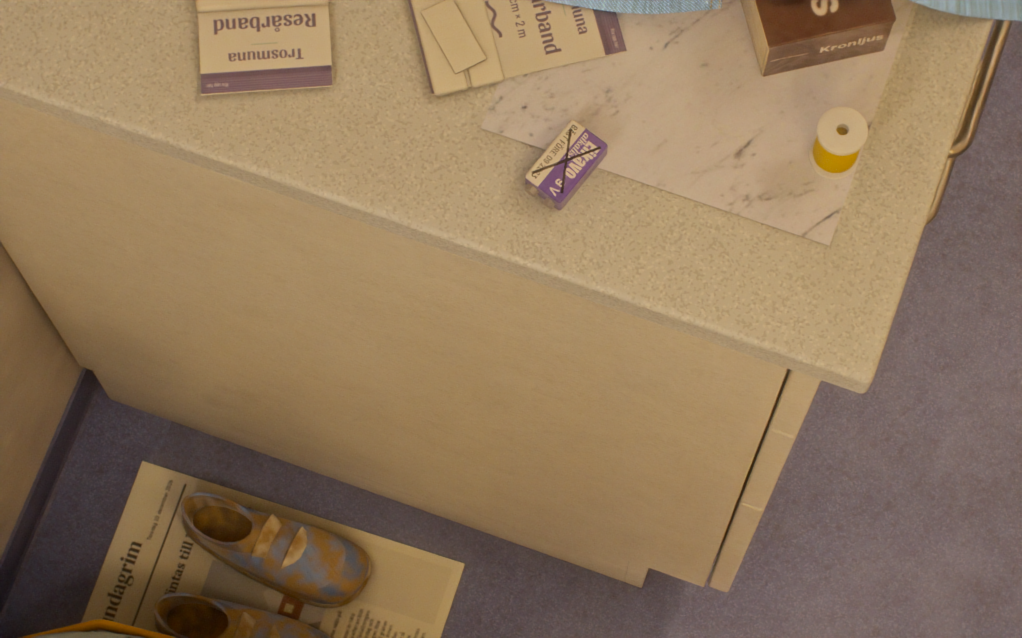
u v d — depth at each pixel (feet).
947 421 7.145
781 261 4.529
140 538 7.049
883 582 7.008
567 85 4.627
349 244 4.817
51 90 4.634
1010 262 7.285
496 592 7.005
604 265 4.528
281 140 4.603
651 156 4.585
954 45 4.652
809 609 6.987
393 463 6.596
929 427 7.140
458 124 4.610
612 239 4.543
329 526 7.056
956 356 7.202
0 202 5.475
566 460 5.863
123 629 6.207
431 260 4.723
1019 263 7.284
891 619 6.977
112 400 7.175
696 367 4.764
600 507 6.206
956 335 7.220
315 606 6.989
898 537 7.046
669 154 4.586
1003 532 7.049
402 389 5.779
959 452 7.118
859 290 4.512
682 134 4.598
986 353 7.204
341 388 5.991
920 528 7.053
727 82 4.628
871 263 4.527
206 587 7.007
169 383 6.654
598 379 5.094
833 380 4.521
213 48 4.637
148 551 7.038
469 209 4.561
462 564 7.023
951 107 4.616
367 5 4.681
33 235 5.650
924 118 4.609
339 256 4.921
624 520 6.248
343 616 6.981
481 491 6.532
